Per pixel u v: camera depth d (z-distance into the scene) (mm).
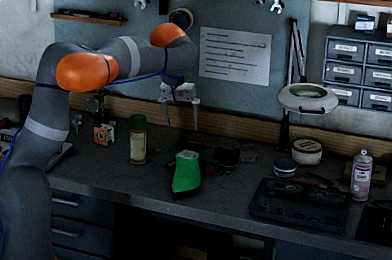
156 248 3190
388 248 2352
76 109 3426
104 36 3234
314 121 2998
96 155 2982
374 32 2731
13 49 3505
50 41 3403
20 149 2223
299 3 2830
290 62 2863
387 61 2621
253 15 2921
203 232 3264
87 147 3052
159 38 2389
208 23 3011
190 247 3155
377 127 2898
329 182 2758
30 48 3463
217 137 3138
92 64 2135
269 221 2506
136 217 2903
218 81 3077
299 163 2900
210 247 3154
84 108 3406
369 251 2367
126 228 2811
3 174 2234
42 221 2208
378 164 2899
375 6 2752
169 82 2456
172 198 2655
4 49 3527
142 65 2300
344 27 2794
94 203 2807
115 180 2783
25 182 2187
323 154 2983
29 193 2174
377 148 2892
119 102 3316
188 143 3055
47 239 2274
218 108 3159
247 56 2987
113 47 2240
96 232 2849
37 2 3364
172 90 2476
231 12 2955
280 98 2377
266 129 3061
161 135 3160
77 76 2120
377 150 2894
